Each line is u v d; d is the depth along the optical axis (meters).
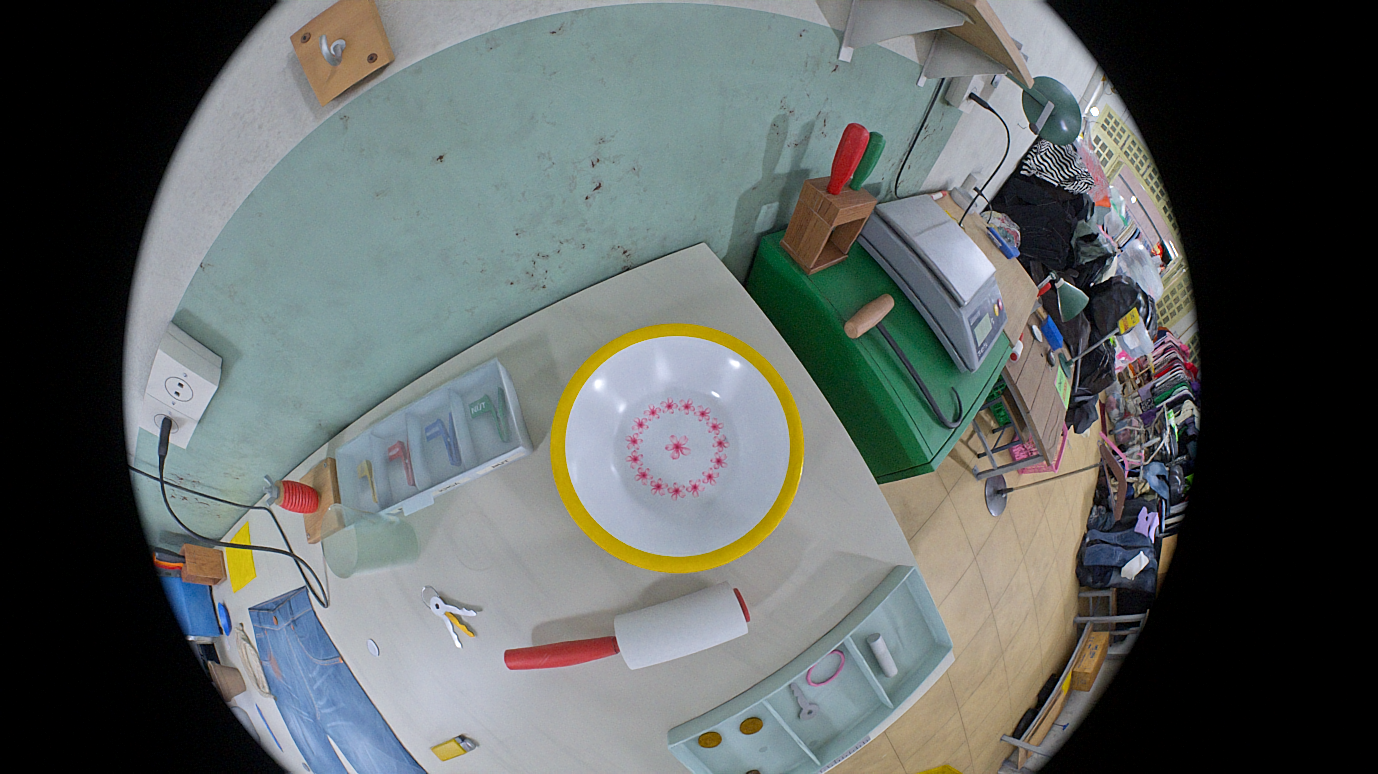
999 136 0.433
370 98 0.091
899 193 0.531
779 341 0.352
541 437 0.309
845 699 0.190
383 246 0.188
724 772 0.160
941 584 0.841
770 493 0.251
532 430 0.312
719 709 0.196
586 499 0.248
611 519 0.246
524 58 0.132
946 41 0.146
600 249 0.342
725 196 0.357
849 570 0.254
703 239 0.413
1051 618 0.560
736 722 0.191
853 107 0.277
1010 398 0.834
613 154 0.243
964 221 0.537
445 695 0.186
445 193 0.190
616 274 0.393
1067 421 0.889
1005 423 1.101
